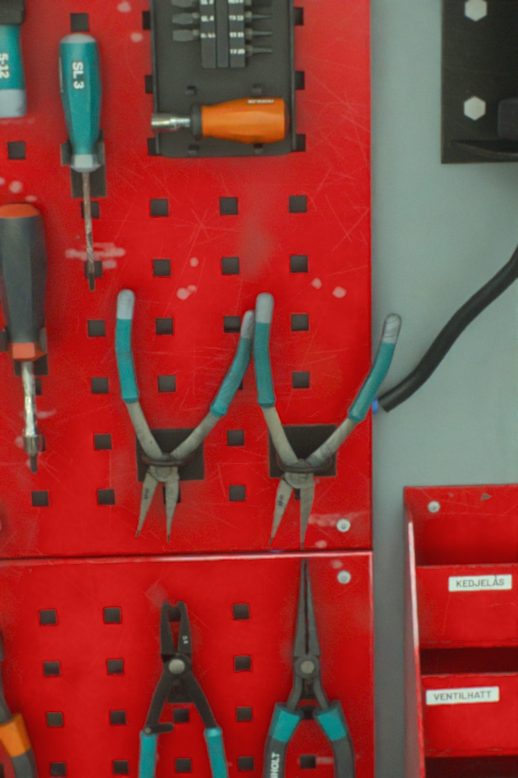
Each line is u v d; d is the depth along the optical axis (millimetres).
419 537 1055
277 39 944
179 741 1078
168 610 1051
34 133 963
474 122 978
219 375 1007
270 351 1003
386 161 988
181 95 953
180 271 988
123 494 1028
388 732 1098
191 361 1004
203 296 992
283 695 1069
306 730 1077
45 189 973
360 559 1043
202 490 1028
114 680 1065
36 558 1044
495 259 1006
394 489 1048
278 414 1014
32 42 948
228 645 1059
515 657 1080
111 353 1002
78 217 978
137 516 1033
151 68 953
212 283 990
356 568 1044
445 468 1045
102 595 1048
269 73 950
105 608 1051
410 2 962
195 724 1075
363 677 1066
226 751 1081
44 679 1064
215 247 984
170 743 1078
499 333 1020
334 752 1052
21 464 1022
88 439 1018
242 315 996
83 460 1022
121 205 976
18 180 971
